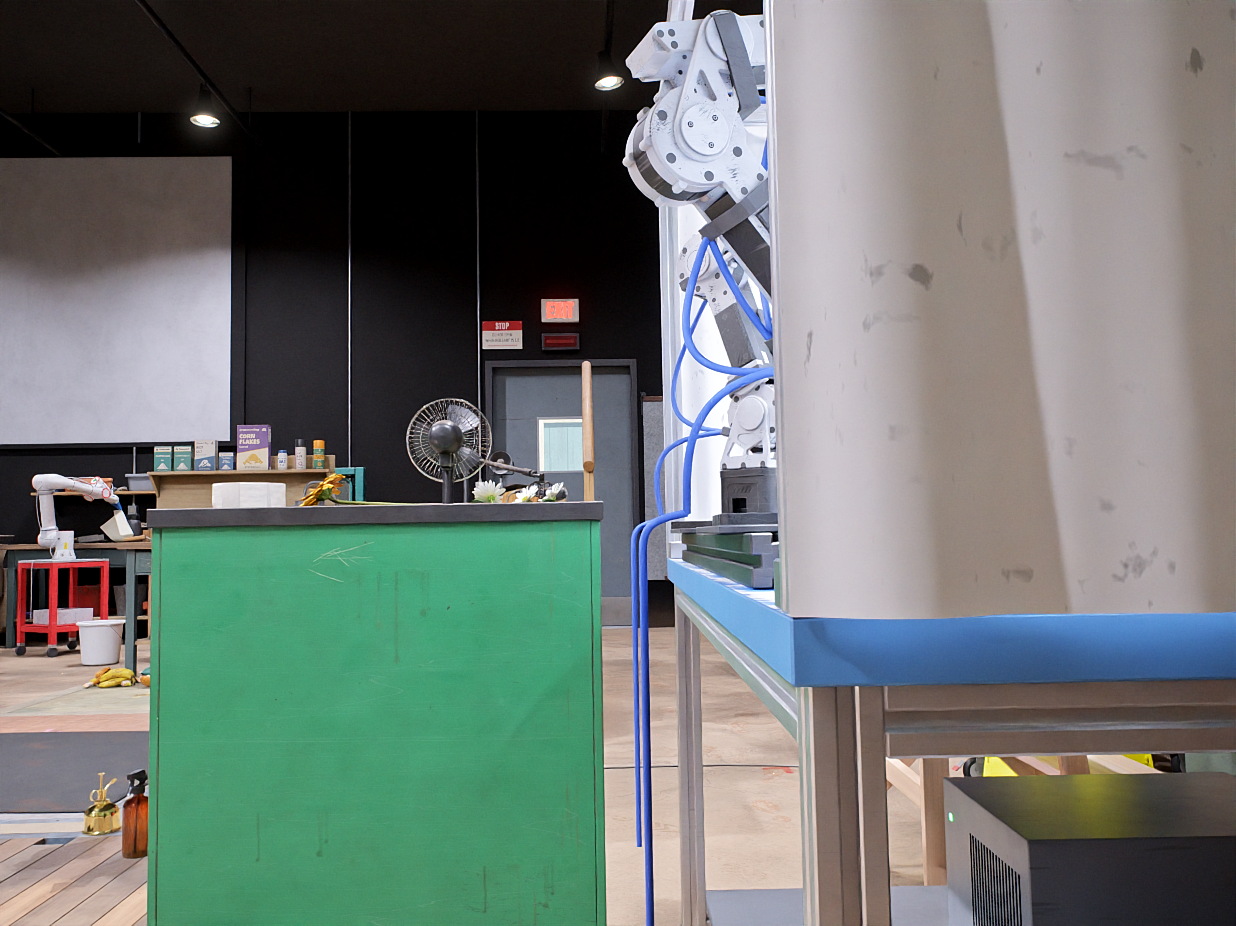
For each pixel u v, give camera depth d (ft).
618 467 29.607
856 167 1.644
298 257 29.465
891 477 1.599
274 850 5.404
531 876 5.433
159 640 5.464
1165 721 1.713
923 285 1.626
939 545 1.590
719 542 3.172
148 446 28.835
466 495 12.205
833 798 1.676
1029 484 1.646
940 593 1.583
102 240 29.236
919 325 1.619
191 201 29.389
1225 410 1.625
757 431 4.397
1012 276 1.666
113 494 26.978
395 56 26.434
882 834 1.672
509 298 29.560
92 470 28.873
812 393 1.664
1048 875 3.721
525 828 5.449
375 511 5.523
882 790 1.677
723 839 8.946
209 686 5.453
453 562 5.536
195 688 5.450
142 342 29.067
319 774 5.437
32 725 15.190
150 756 5.419
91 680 19.483
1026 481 1.647
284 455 21.788
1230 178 1.664
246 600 5.490
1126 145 1.647
